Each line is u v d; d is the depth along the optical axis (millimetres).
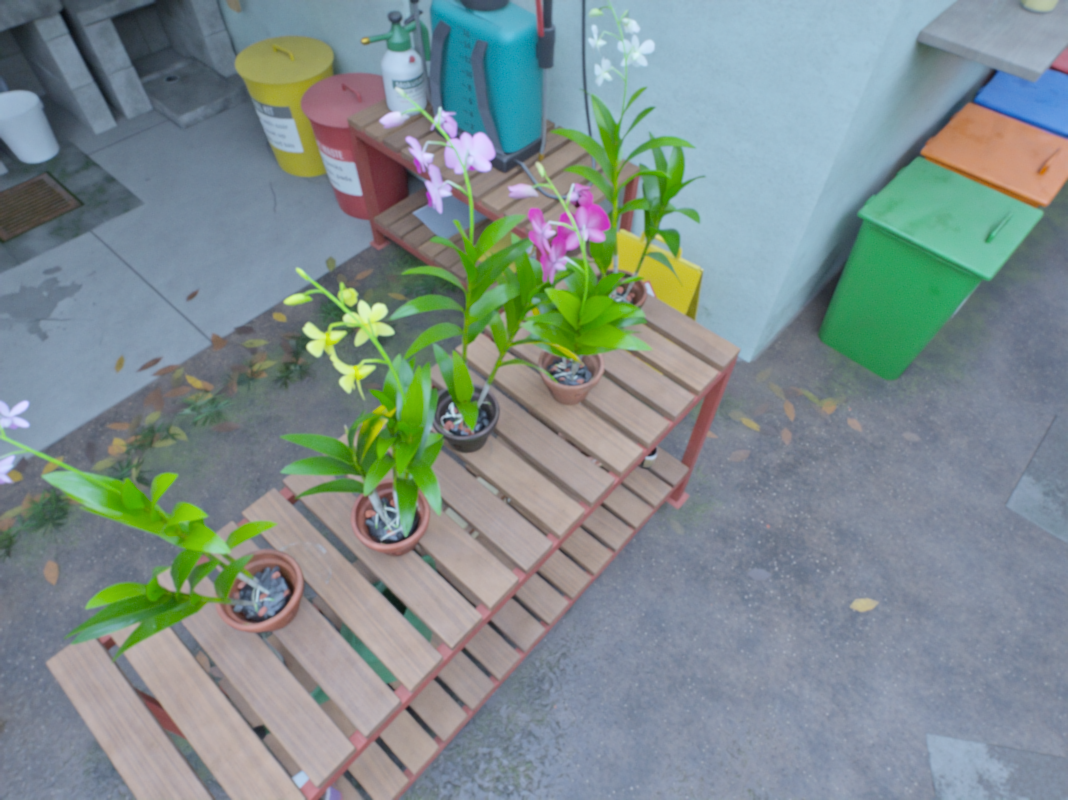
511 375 1404
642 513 1736
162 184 2807
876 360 2242
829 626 1773
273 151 2846
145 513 783
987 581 1856
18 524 1898
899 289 2016
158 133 3021
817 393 2229
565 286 1563
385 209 2679
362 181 2387
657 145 1190
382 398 939
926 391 2243
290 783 960
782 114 1694
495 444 1303
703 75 1777
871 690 1681
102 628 842
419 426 845
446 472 1265
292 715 1013
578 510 1223
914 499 2002
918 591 1835
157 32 3397
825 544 1911
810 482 2029
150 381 2203
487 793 1533
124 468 2010
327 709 1446
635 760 1579
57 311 2376
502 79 1826
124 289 2446
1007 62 1518
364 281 2495
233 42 3261
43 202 2721
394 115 877
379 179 2557
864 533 1934
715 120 1833
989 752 1601
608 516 1729
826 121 1630
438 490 897
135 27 3313
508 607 1585
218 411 2136
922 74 1868
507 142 1976
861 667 1713
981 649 1746
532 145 2059
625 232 1978
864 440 2122
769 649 1735
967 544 1920
